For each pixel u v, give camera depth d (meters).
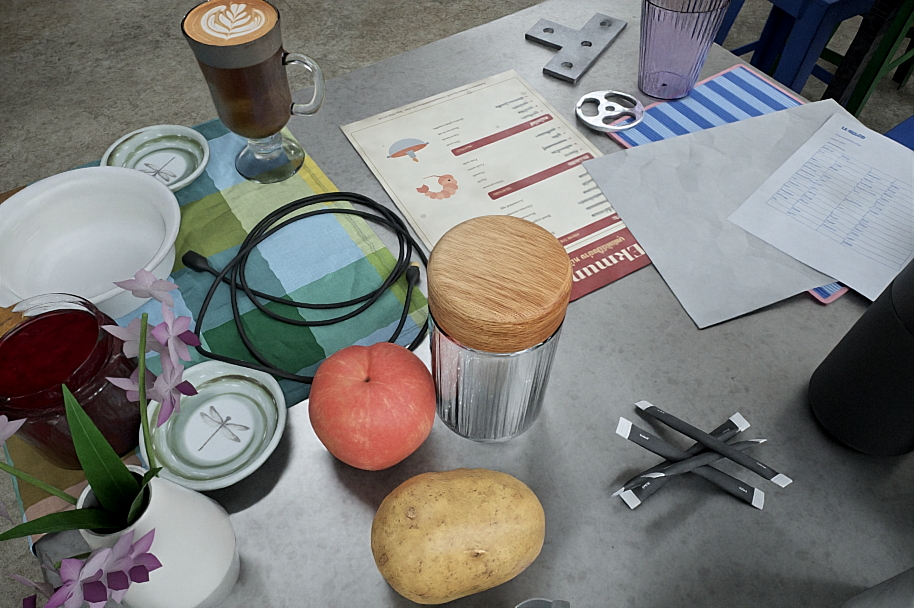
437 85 0.713
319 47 2.077
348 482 0.441
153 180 0.531
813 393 0.468
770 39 1.854
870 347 0.405
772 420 0.472
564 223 0.588
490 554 0.357
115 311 0.490
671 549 0.417
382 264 0.557
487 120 0.676
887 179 0.620
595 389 0.486
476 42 0.764
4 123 1.832
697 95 0.700
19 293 0.497
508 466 0.449
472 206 0.600
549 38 0.759
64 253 0.546
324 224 0.584
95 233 0.558
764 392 0.486
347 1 2.246
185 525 0.328
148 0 2.234
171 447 0.443
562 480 0.444
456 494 0.367
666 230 0.582
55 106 1.881
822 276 0.547
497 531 0.360
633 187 0.615
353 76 0.721
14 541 1.147
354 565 0.409
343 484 0.440
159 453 0.436
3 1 2.216
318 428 0.409
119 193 0.544
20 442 0.454
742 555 0.415
